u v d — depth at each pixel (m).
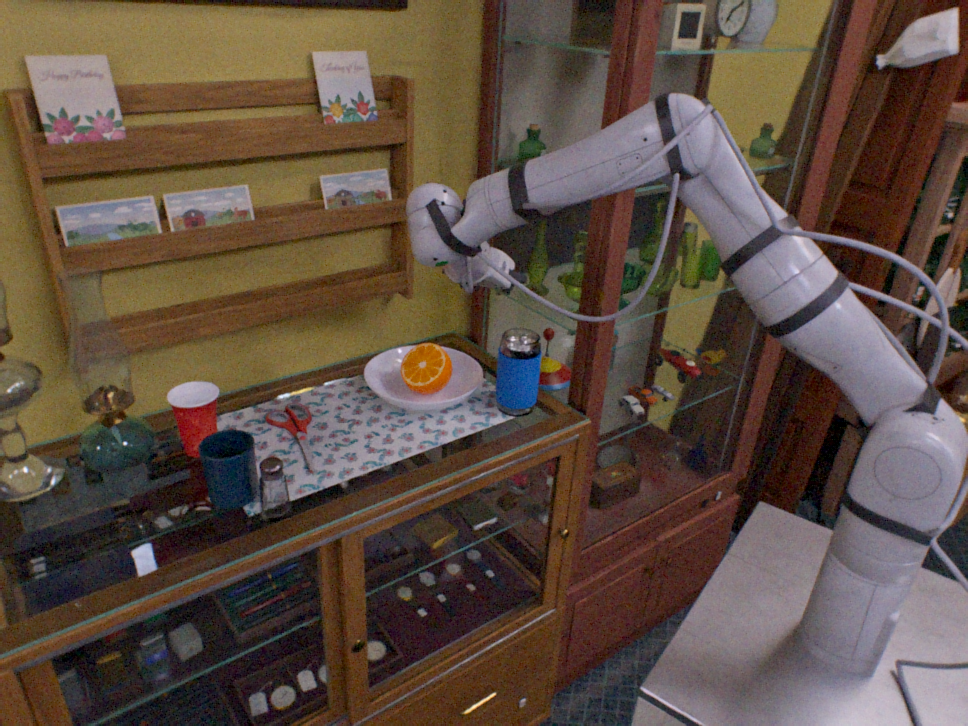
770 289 0.758
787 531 1.076
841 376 0.793
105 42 1.060
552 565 1.509
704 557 2.093
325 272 1.436
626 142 0.772
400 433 1.297
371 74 1.325
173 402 1.181
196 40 1.130
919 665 0.831
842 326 0.748
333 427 1.303
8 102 0.986
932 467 0.713
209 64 1.155
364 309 1.528
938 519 0.737
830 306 0.742
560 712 1.884
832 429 2.464
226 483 1.053
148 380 1.308
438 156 1.484
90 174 1.118
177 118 1.159
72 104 1.043
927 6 1.928
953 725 0.801
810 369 2.305
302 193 1.339
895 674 0.858
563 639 1.789
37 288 1.138
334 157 1.348
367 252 1.476
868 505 0.768
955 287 2.385
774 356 1.847
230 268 1.315
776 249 0.755
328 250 1.420
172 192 1.201
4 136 1.033
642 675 1.997
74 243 1.105
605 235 1.291
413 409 1.327
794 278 0.746
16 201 1.074
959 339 0.800
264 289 1.330
